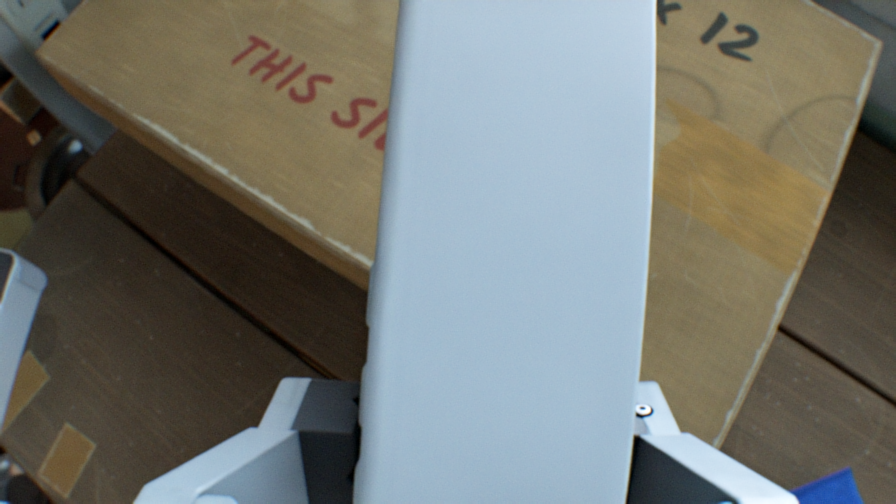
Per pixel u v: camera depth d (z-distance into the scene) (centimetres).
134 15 28.9
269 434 9.3
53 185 91.1
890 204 35.3
